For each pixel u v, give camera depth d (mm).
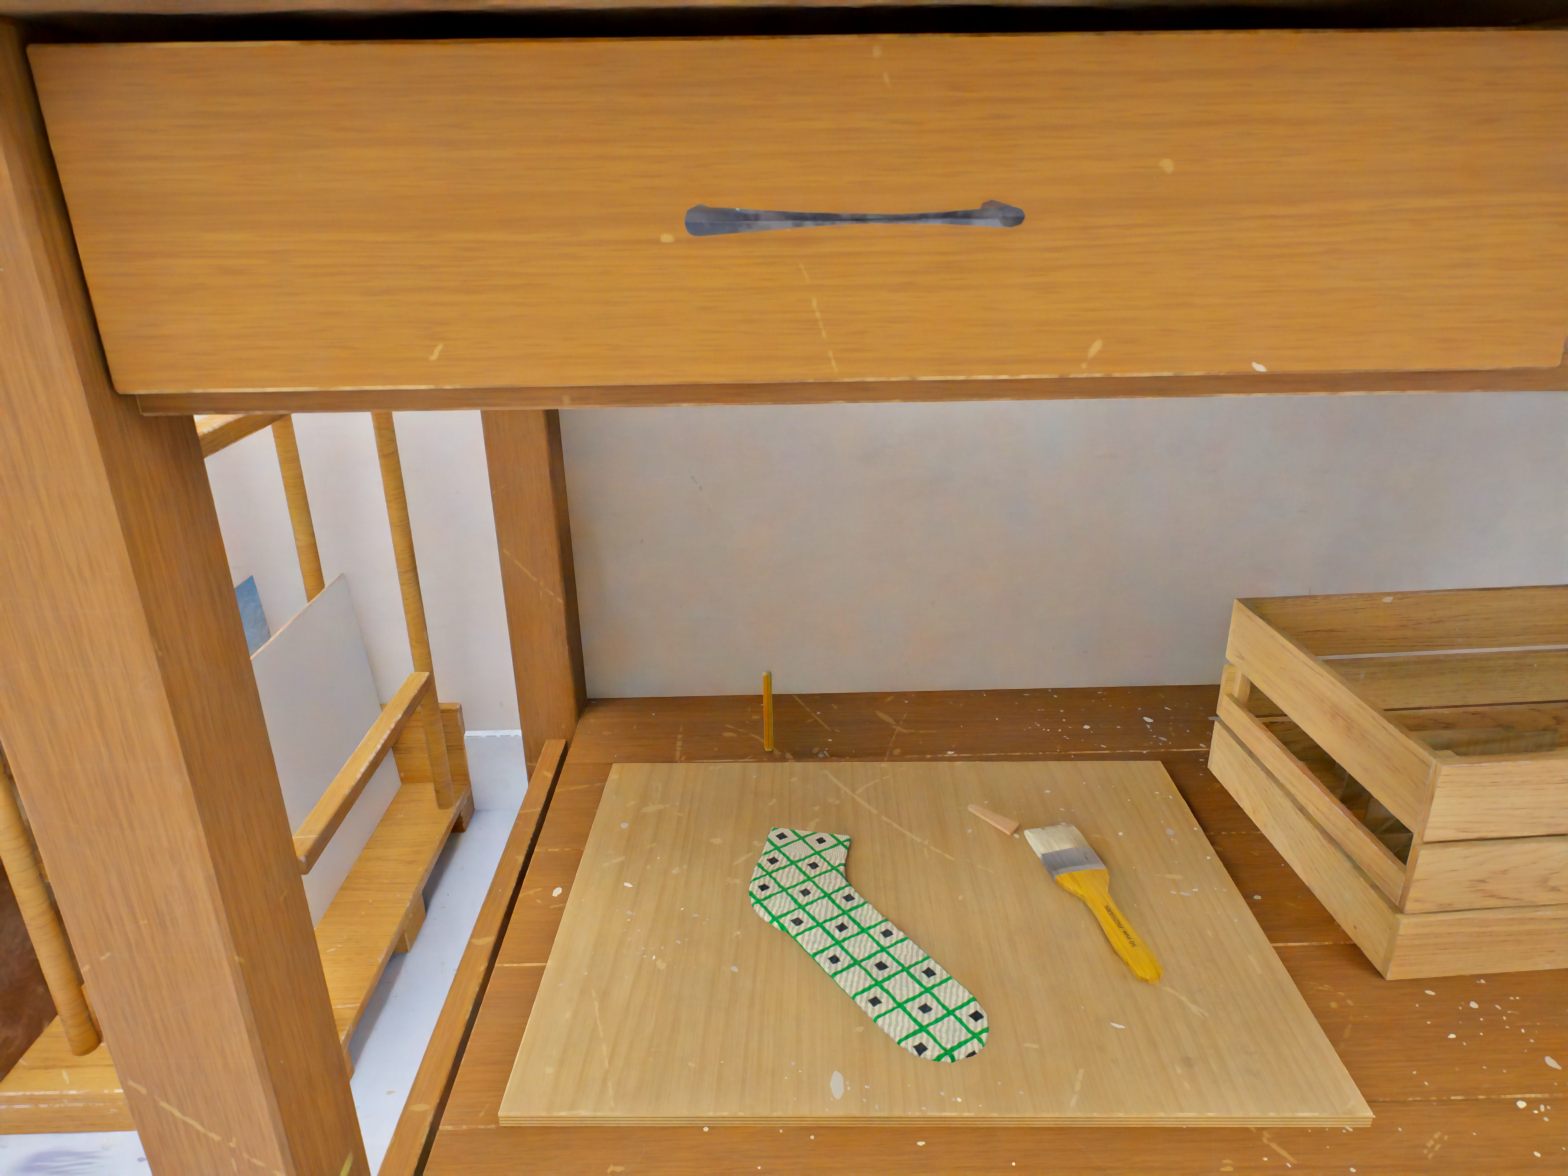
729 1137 696
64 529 373
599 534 1247
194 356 363
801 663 1318
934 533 1256
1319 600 1042
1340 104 341
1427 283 363
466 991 851
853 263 356
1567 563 1291
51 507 370
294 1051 501
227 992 454
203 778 427
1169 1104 702
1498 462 1239
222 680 443
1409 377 394
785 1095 713
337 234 349
